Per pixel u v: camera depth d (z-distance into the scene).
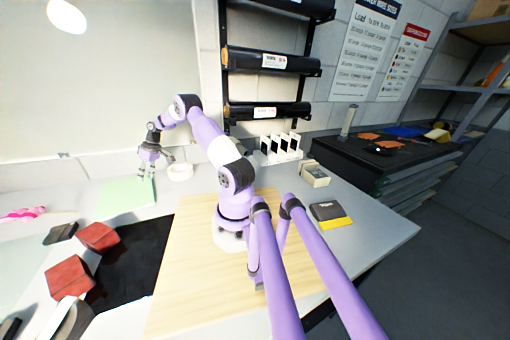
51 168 0.608
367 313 0.087
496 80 1.057
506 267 1.366
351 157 0.892
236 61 0.609
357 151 0.936
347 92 1.093
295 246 0.444
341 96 1.087
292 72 0.747
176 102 0.385
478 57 1.625
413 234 0.532
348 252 0.456
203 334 0.295
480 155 1.724
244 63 0.626
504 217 1.625
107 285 0.353
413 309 1.068
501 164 1.607
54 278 0.316
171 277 0.359
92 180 0.676
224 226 0.390
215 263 0.391
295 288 0.354
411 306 1.082
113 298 0.333
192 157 0.835
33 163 0.580
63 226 0.453
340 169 0.976
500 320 1.044
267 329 0.306
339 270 0.109
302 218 0.161
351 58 0.970
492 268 1.351
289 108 0.813
